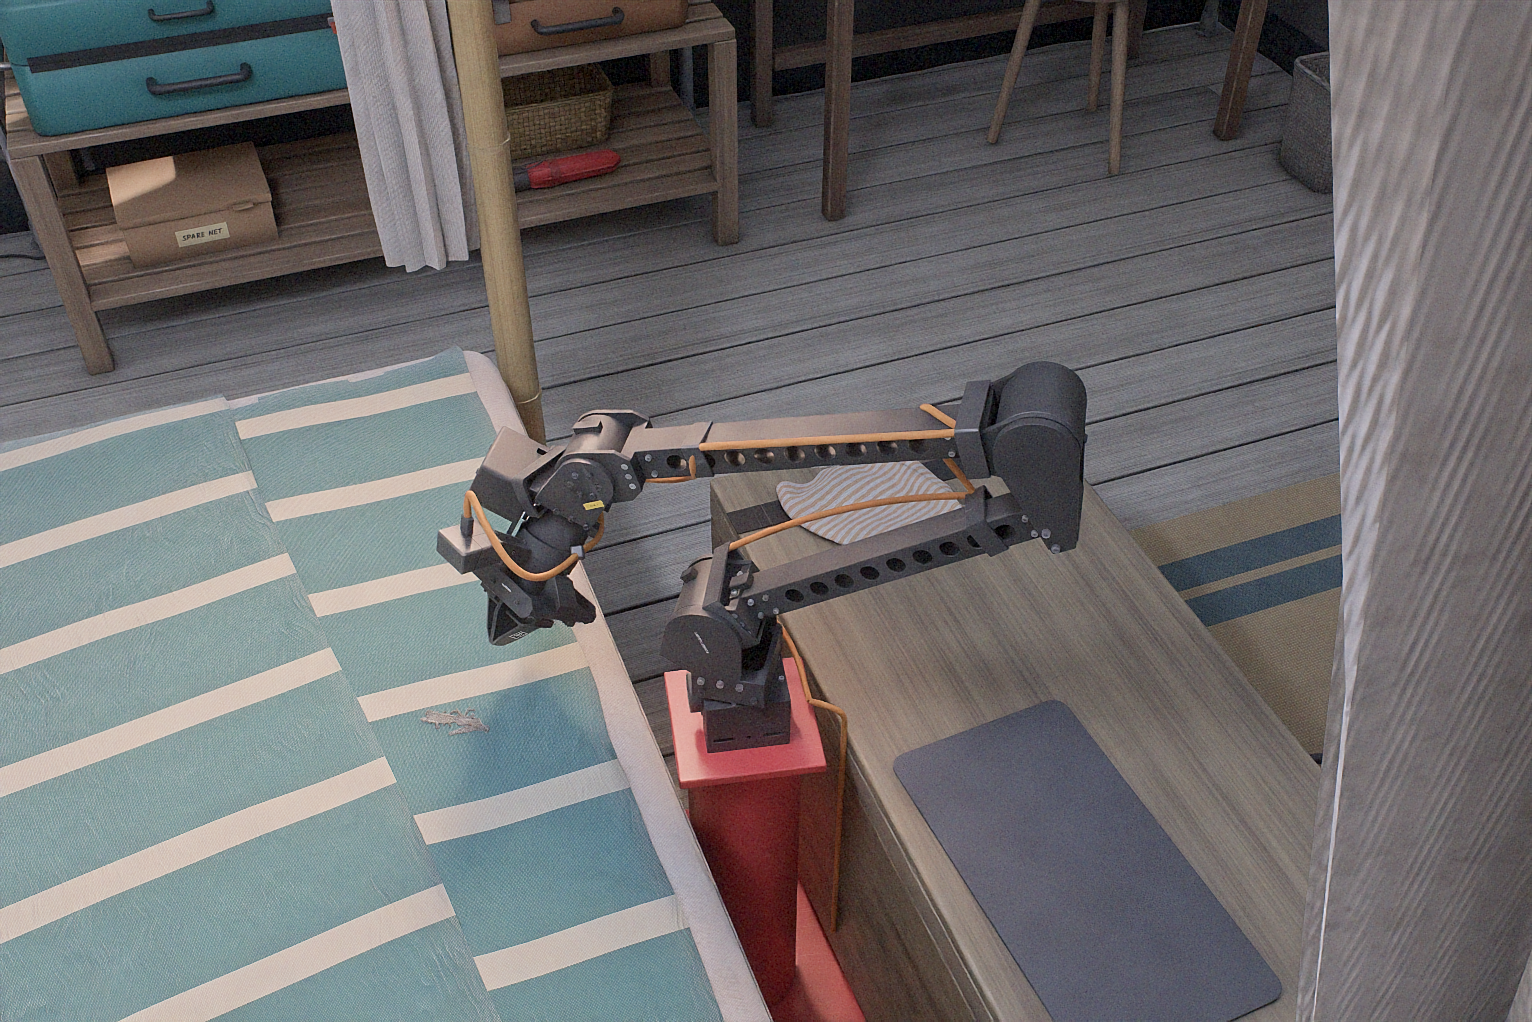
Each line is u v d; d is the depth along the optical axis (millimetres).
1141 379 2789
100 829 1370
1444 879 176
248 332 2883
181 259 2794
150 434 1769
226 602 1578
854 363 2821
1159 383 2781
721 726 1498
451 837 1367
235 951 1279
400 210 1800
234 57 2522
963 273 3042
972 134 3457
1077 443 1188
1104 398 2748
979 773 1555
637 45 2758
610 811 1388
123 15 2417
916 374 2797
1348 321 116
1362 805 161
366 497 1702
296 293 2979
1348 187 108
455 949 1281
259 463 1744
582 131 3071
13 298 2961
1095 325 2913
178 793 1399
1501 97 100
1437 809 165
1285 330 2904
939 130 3470
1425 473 125
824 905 1869
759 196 3254
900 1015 1665
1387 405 120
